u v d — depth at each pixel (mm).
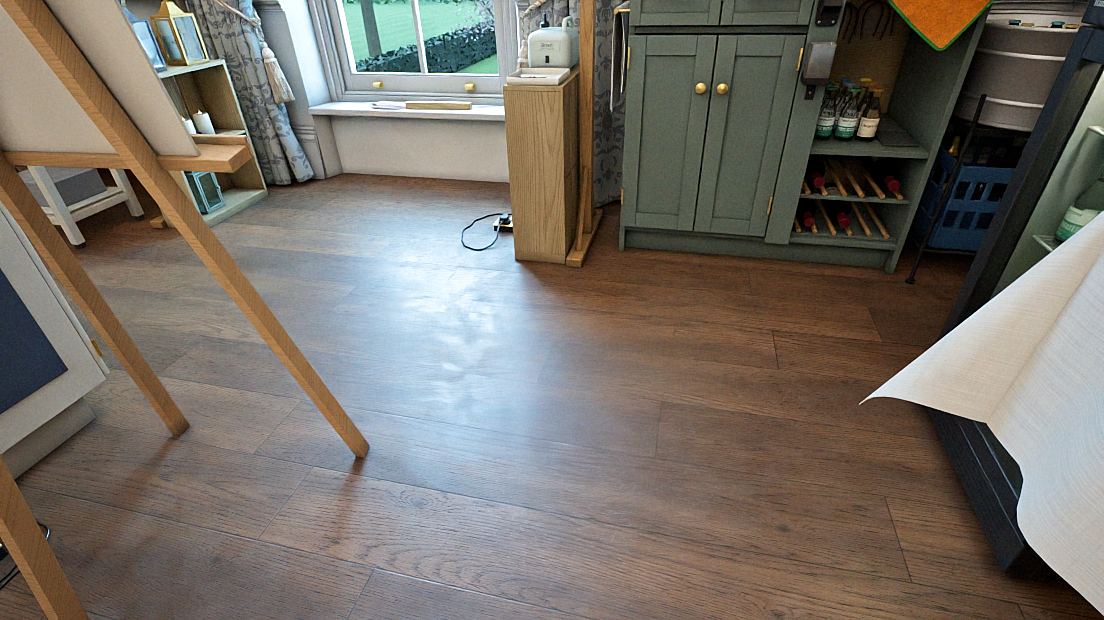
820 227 1938
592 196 2064
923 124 1706
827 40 1527
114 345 1088
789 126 1670
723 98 1672
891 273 1863
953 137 1794
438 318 1712
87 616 952
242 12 2338
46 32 650
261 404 1400
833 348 1529
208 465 1233
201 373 1513
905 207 1772
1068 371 572
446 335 1634
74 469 1234
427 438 1284
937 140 1614
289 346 1023
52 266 945
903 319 1638
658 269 1938
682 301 1756
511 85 1690
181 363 1554
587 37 1741
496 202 2511
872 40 1936
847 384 1402
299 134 2742
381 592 974
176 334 1678
